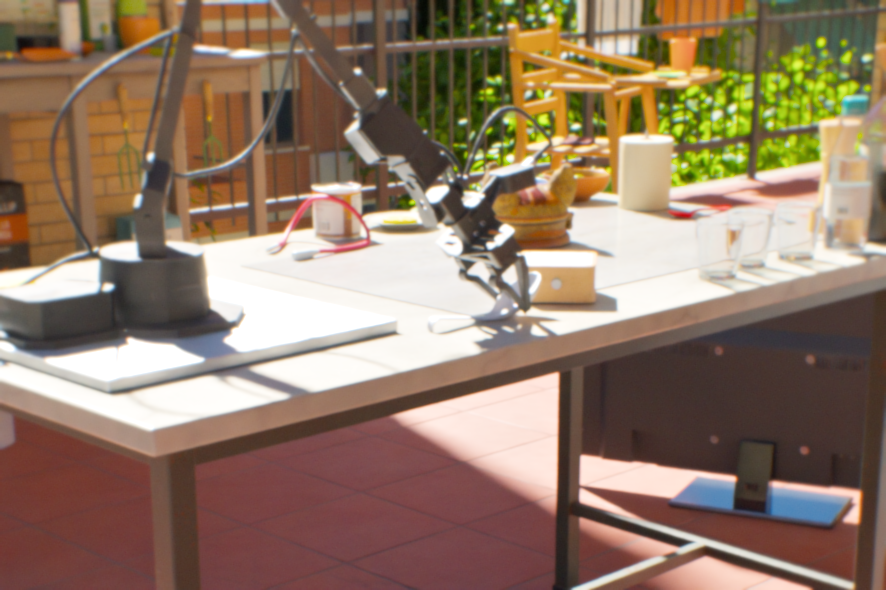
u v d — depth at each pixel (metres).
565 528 3.277
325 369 1.886
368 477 4.036
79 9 5.449
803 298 2.496
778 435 3.726
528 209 2.568
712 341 3.735
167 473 1.753
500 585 3.361
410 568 3.453
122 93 5.019
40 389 1.805
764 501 3.731
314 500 3.873
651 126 5.646
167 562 1.788
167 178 1.979
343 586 3.359
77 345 1.928
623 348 2.233
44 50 4.952
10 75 4.781
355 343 2.006
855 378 3.619
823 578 2.878
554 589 3.329
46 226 5.521
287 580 3.392
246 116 5.416
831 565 3.465
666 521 3.725
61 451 4.247
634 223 2.808
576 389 3.201
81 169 5.015
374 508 3.817
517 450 4.243
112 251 2.030
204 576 3.416
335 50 1.980
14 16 5.301
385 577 3.407
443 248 2.130
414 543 3.595
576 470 3.251
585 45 7.738
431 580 3.388
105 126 5.596
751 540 3.607
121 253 2.018
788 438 3.718
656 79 5.220
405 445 4.293
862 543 2.792
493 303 2.210
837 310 3.624
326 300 2.242
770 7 8.646
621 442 3.892
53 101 4.911
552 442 4.309
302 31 1.968
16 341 1.917
